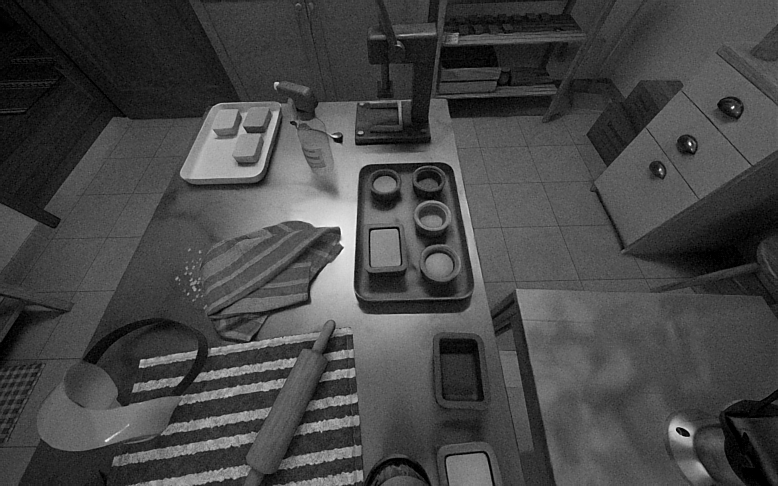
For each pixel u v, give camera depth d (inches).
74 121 83.79
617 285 53.71
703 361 16.81
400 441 14.07
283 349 16.27
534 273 55.38
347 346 16.27
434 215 20.43
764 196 40.63
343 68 67.06
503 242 59.12
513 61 78.65
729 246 54.58
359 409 14.82
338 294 18.08
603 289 53.37
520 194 65.52
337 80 69.58
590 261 56.40
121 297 18.35
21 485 13.56
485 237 59.85
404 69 67.48
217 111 27.44
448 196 21.82
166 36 64.40
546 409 15.77
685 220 46.04
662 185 47.39
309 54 63.92
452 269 17.71
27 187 70.59
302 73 67.95
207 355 15.74
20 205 57.94
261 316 17.33
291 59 65.10
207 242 20.34
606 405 15.79
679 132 44.42
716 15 56.17
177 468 13.61
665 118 46.60
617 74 80.58
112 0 58.46
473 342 15.60
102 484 13.36
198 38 64.74
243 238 19.96
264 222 21.12
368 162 24.04
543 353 17.25
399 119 25.04
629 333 17.72
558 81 83.42
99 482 13.43
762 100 34.51
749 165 35.91
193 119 82.85
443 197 21.78
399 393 15.15
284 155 24.74
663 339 17.49
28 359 49.51
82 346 50.42
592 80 80.53
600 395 16.05
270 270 18.26
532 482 31.93
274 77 68.70
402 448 13.93
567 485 14.10
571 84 84.30
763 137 34.50
